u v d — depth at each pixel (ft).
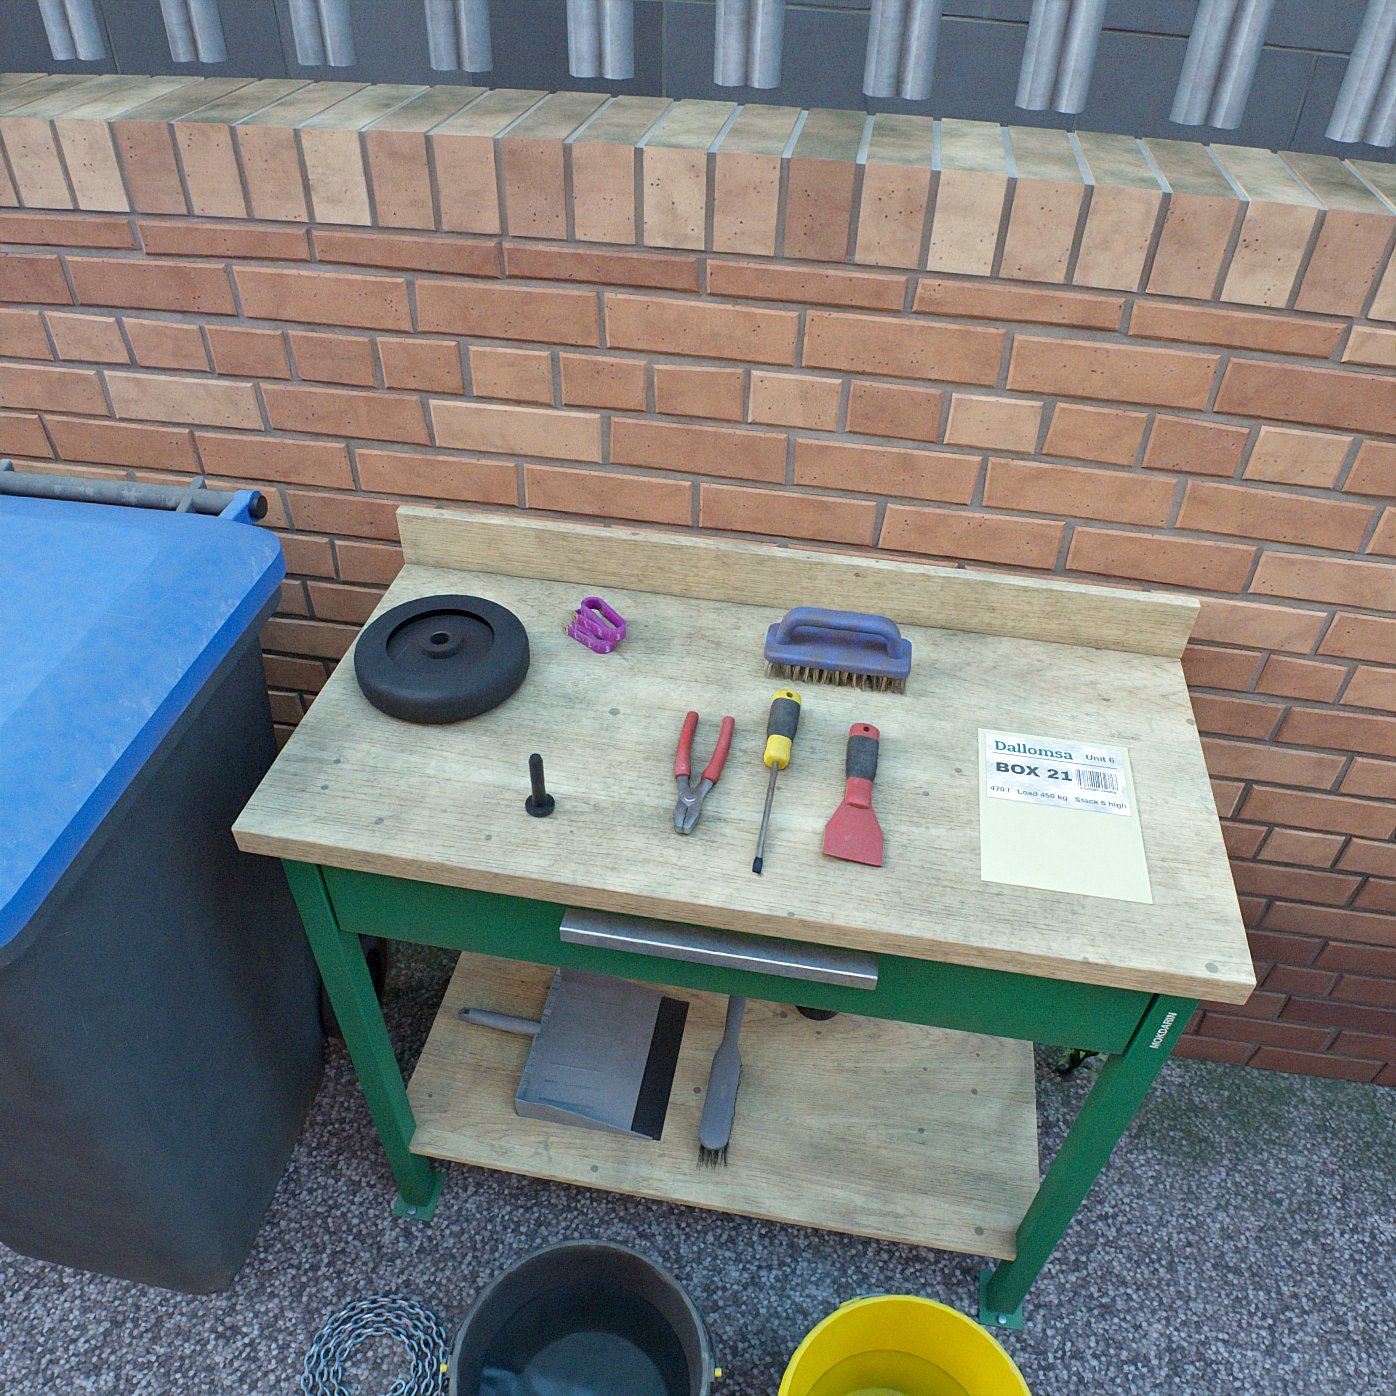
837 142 3.709
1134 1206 5.685
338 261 4.061
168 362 4.468
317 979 5.943
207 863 4.330
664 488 4.468
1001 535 4.338
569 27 3.574
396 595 4.610
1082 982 3.511
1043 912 3.434
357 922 3.998
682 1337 4.601
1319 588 4.235
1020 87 3.468
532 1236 5.514
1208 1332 5.205
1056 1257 5.482
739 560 4.479
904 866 3.564
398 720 4.029
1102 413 3.942
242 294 4.215
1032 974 3.388
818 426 4.177
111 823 3.466
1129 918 3.422
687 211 3.731
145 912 3.914
